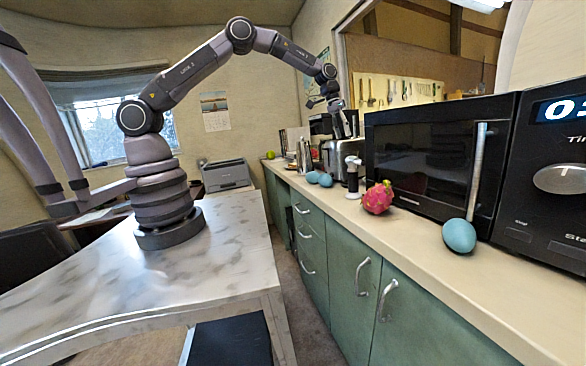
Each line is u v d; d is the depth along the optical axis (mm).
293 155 1445
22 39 1230
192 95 1748
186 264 355
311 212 814
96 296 270
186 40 1604
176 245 431
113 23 1315
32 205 1384
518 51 432
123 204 1285
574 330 168
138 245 422
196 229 480
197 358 657
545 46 399
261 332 772
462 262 267
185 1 1251
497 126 245
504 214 255
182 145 1818
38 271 755
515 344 168
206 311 270
